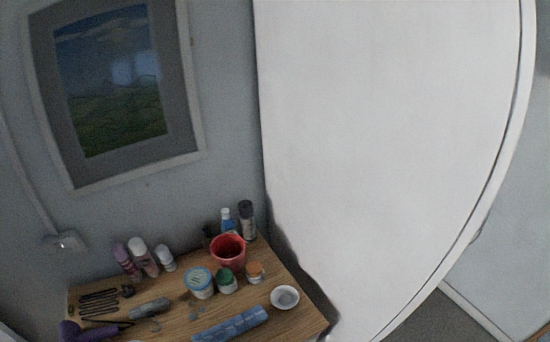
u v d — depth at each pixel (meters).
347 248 0.450
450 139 0.206
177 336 0.478
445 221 0.232
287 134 0.548
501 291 0.740
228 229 0.722
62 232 0.501
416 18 0.191
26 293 0.465
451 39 0.164
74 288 0.553
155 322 0.508
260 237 0.804
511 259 0.705
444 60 0.183
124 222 0.605
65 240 0.483
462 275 1.058
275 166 0.662
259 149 0.731
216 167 0.685
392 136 0.286
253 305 0.573
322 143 0.437
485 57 0.137
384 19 0.230
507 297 0.683
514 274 0.667
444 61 0.183
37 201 0.418
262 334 0.494
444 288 1.193
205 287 0.552
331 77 0.359
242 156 0.712
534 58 0.085
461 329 0.888
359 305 0.450
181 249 0.756
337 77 0.347
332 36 0.322
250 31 0.548
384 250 0.350
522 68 0.102
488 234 0.876
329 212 0.479
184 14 0.437
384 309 0.371
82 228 0.537
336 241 0.482
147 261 0.609
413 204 0.278
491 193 0.167
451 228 0.224
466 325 0.894
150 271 0.628
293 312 0.547
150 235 0.670
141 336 0.461
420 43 0.201
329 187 0.456
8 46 0.241
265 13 0.463
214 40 0.518
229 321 0.506
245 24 0.533
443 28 0.167
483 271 0.898
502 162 0.150
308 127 0.463
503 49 0.114
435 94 0.208
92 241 0.570
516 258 0.671
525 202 0.635
